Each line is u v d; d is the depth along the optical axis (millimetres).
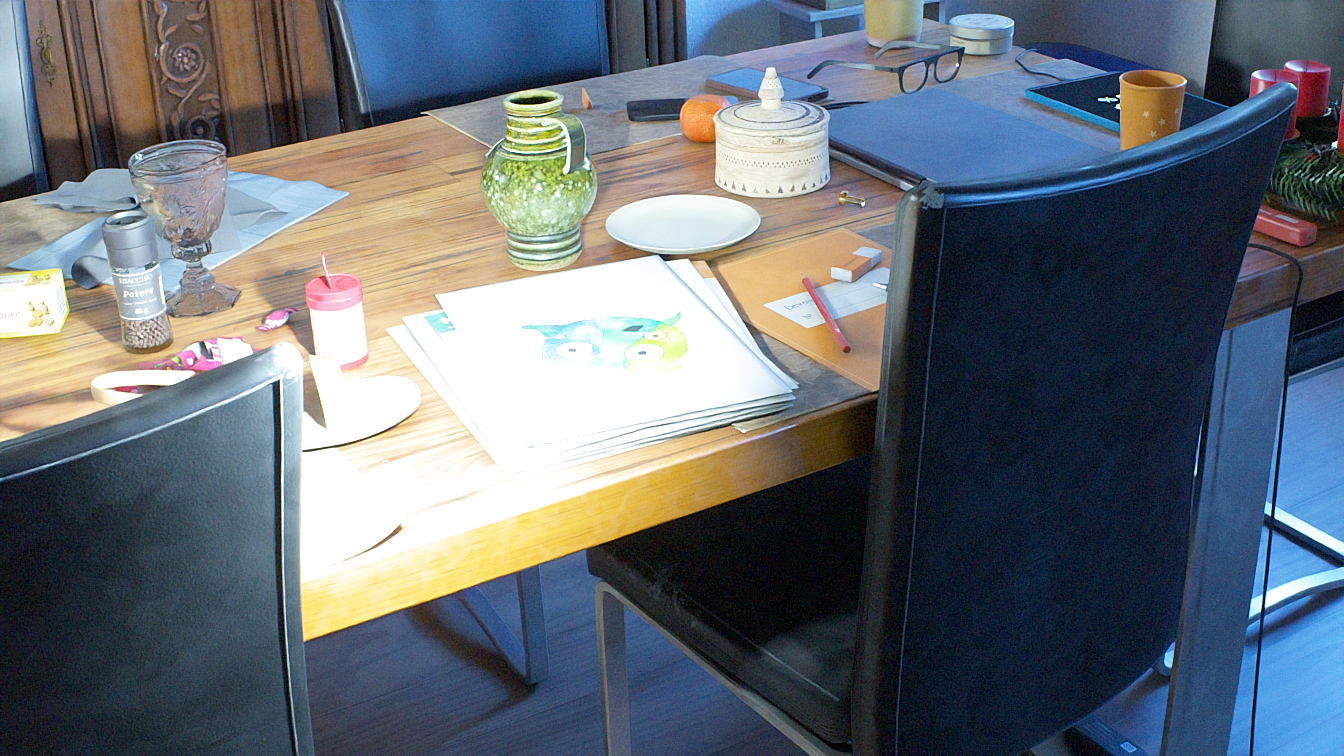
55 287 1545
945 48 2181
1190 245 1345
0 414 1395
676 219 1720
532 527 1227
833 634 1554
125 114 2725
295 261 1682
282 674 1082
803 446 1333
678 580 1654
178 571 987
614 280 1550
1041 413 1335
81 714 999
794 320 1488
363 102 2300
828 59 2275
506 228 1615
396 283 1616
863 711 1428
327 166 1953
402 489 1250
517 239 1617
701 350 1405
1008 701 1472
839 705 1469
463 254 1676
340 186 1885
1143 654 1584
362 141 2034
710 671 1629
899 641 1386
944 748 1454
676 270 1567
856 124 1940
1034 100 2059
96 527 936
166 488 949
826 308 1492
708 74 2225
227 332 1529
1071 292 1277
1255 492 1755
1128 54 4082
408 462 1288
